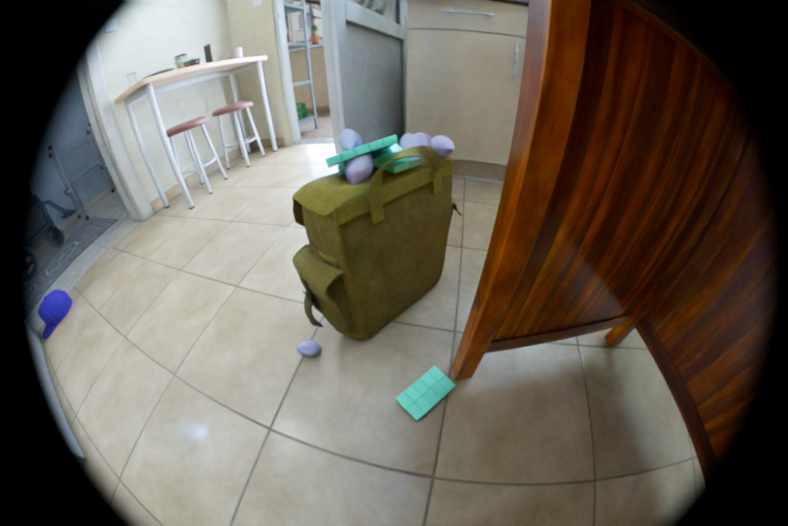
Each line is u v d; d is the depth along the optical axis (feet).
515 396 1.542
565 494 0.986
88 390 1.179
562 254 1.004
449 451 1.301
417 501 1.076
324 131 7.096
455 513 1.009
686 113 0.529
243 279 2.413
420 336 1.950
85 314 1.841
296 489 1.091
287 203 3.603
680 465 0.832
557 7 0.356
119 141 2.594
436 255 2.001
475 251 2.712
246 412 1.429
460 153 3.709
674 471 0.822
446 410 1.507
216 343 1.828
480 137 3.465
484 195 3.699
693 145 0.615
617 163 0.710
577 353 1.739
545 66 0.465
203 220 3.387
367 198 1.228
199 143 4.530
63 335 1.516
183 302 2.145
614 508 0.813
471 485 1.130
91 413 1.035
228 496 0.971
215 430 1.289
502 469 1.182
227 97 4.883
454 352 1.836
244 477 1.091
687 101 0.496
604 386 1.490
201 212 3.598
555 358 1.731
